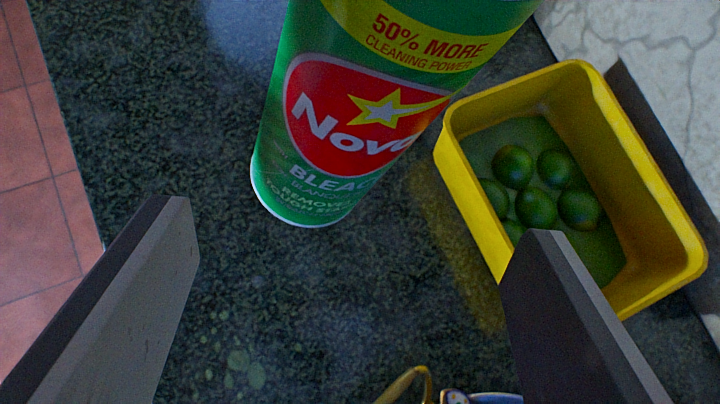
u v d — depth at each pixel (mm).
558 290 82
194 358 414
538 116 530
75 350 60
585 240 498
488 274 476
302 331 433
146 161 453
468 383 444
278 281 442
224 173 462
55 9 481
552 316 81
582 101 489
